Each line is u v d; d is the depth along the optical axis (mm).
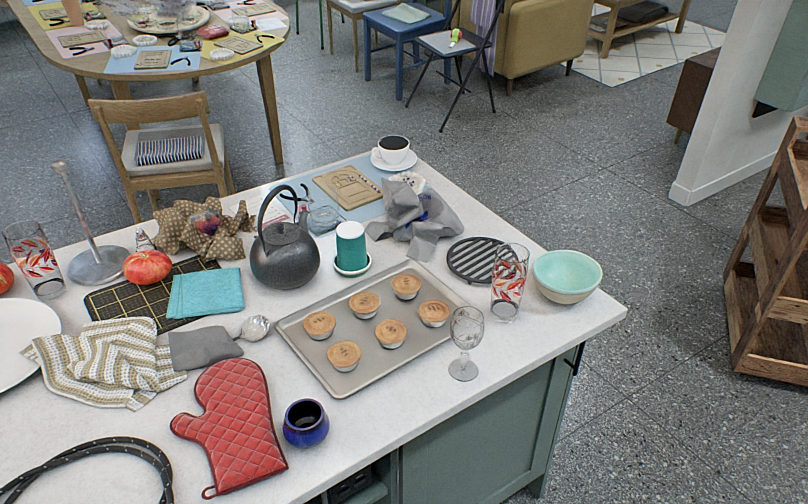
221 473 1085
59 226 3220
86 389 1243
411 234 1609
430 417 1202
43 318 1388
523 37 4094
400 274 1522
